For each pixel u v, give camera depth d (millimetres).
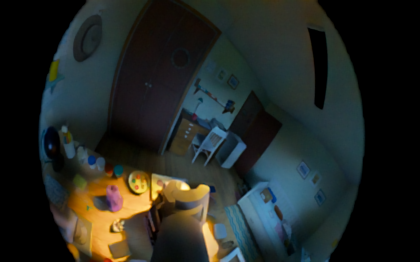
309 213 958
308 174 1339
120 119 1192
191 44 1024
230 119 2666
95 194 234
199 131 2473
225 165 2826
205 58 1149
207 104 2225
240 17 785
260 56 1316
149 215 301
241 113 4388
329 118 577
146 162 1437
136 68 950
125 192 373
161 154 1775
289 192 1663
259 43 1033
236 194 2207
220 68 1842
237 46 1572
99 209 210
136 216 331
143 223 329
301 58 562
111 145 1134
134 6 373
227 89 2166
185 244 63
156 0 511
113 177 371
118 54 707
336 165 612
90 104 526
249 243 1206
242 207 1844
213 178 2214
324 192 767
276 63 1108
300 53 521
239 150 2674
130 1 265
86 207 155
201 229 100
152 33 785
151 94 1211
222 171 2676
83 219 106
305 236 734
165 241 64
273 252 856
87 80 359
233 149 2566
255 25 754
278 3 236
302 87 919
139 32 707
